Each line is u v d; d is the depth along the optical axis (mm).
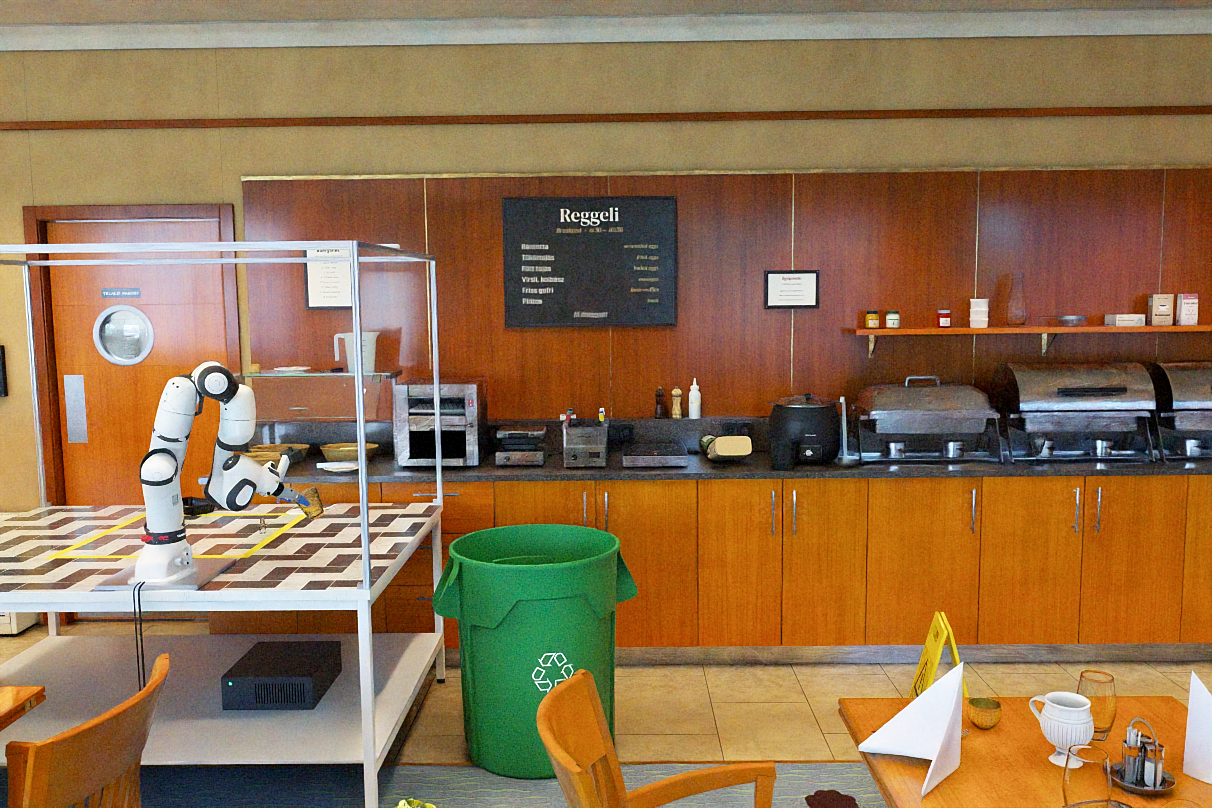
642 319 5086
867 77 4971
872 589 4541
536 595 3447
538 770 3550
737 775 2210
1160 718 2229
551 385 5137
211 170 5053
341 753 3272
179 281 5167
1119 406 4552
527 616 3472
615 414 5150
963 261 5048
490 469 4613
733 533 4519
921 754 2006
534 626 3477
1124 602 4536
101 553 3596
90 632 5189
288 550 3609
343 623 4583
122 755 2013
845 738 3863
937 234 5035
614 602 3692
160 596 3128
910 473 4456
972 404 4590
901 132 4998
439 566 4397
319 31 4931
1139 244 5030
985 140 4998
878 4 4717
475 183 5031
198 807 3396
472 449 4642
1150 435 4714
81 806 1950
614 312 5083
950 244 5040
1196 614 4538
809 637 4568
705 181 5018
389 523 4018
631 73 4980
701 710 4137
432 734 3940
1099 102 4973
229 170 5052
